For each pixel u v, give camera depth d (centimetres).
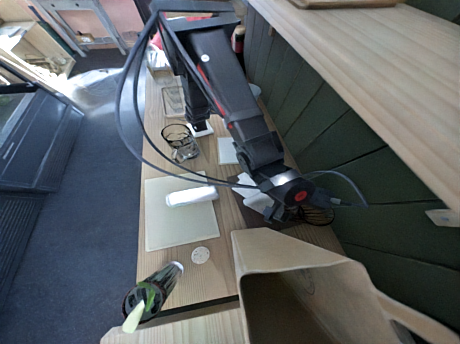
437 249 22.4
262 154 23.6
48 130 135.8
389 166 26.1
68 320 93.8
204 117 50.5
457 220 18.5
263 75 66.0
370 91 10.8
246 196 48.2
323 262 13.5
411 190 23.8
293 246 20.0
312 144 44.6
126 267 108.1
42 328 91.9
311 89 39.9
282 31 18.9
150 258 39.8
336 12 17.4
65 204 129.8
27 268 106.7
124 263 109.2
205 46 18.7
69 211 126.9
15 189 110.1
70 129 157.8
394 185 26.0
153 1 15.8
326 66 13.9
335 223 42.8
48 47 219.6
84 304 97.7
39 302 97.8
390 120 10.0
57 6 195.6
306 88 41.6
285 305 24.5
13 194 109.9
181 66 23.9
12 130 112.6
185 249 41.0
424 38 14.2
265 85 66.2
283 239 24.9
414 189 23.4
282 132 61.0
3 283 95.6
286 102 53.0
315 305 22.1
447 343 8.2
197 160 55.4
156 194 47.6
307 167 49.8
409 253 26.2
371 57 12.1
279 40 48.6
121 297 99.8
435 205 21.5
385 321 11.5
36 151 122.7
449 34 14.8
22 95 138.1
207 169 53.6
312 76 38.5
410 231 25.3
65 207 128.5
